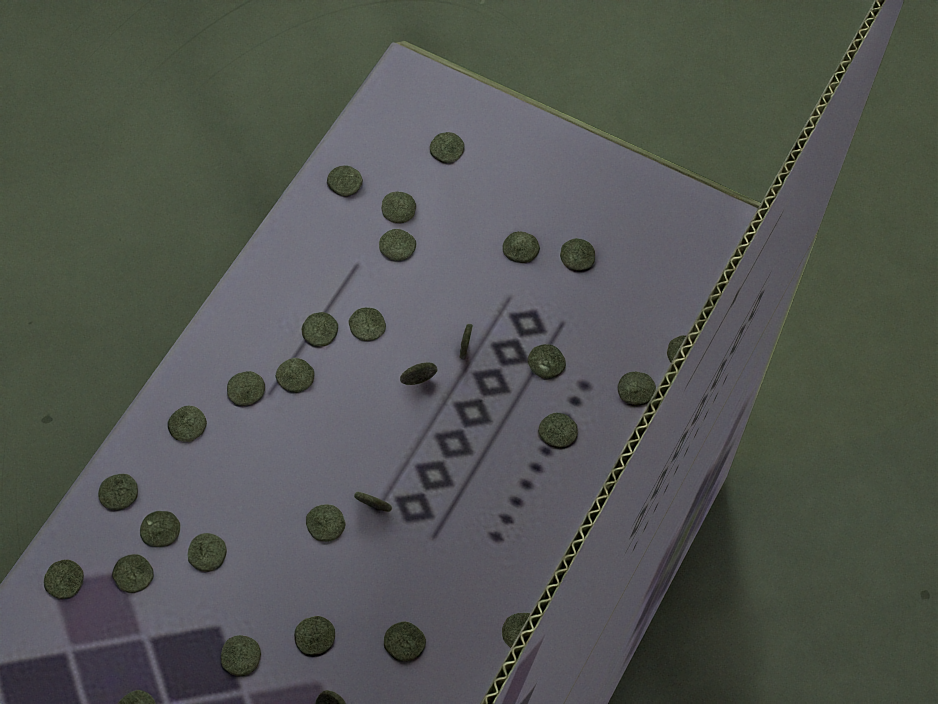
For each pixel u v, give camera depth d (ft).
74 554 2.095
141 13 3.574
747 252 1.569
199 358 2.225
